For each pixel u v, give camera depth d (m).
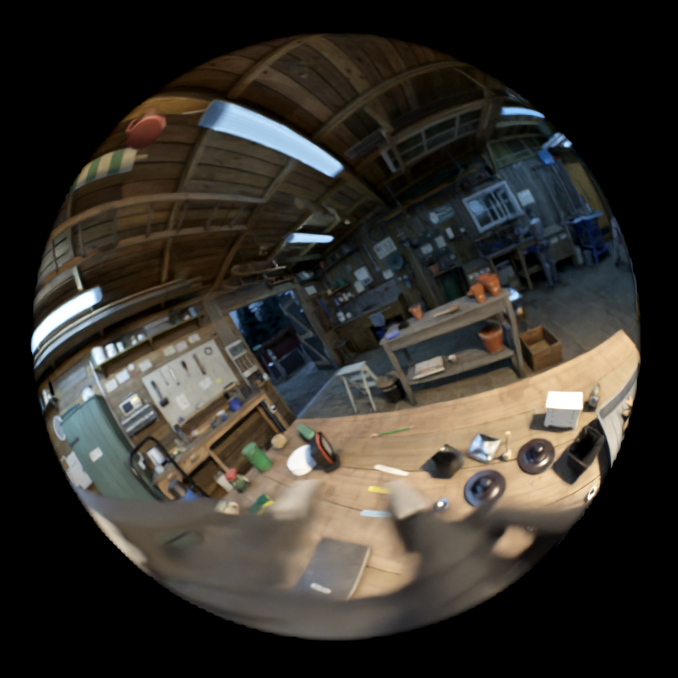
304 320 4.232
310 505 0.063
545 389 0.353
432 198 2.832
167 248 1.174
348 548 0.284
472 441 0.414
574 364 0.306
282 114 0.726
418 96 0.756
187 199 0.825
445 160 2.292
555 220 1.638
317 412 2.883
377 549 0.263
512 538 0.115
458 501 0.284
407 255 3.579
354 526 0.354
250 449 0.761
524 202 1.893
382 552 0.250
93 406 0.721
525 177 1.623
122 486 0.632
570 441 0.176
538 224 1.525
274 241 2.602
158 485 0.910
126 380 1.292
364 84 0.597
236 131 0.504
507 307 1.084
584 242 1.317
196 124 0.454
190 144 0.572
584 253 1.235
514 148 1.392
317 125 0.964
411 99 0.806
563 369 0.337
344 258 4.250
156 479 0.913
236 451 2.038
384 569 0.203
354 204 2.766
